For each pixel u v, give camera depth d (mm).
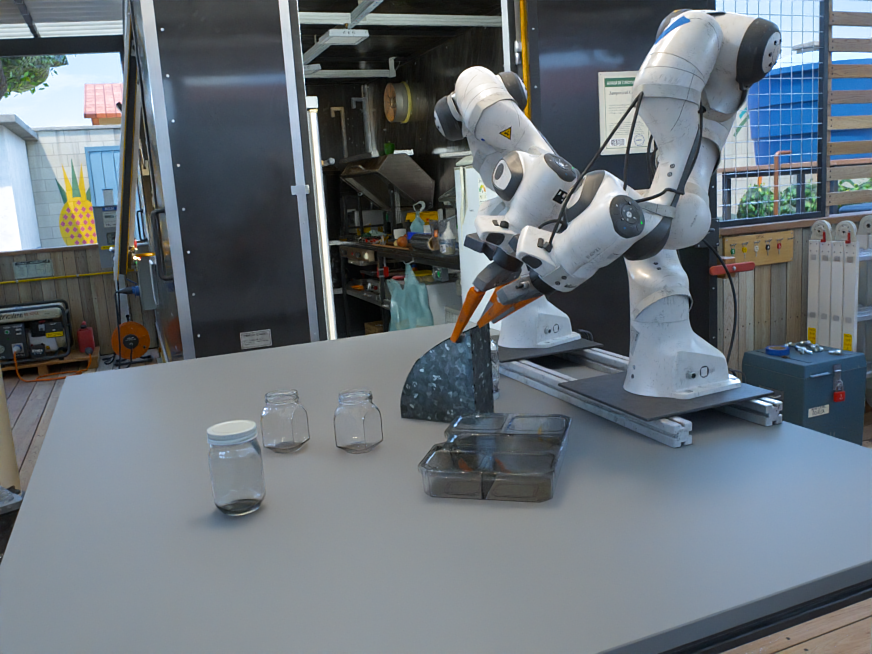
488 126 1533
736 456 1227
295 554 994
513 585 880
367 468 1289
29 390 5591
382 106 6492
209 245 2663
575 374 1818
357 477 1251
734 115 1391
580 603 833
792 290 3720
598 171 1229
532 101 2969
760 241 3583
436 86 5371
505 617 816
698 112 1350
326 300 3464
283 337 2805
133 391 1951
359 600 871
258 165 2689
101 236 6406
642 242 1234
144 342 6331
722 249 3529
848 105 5190
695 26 1231
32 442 4292
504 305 1318
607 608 819
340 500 1161
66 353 6168
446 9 4296
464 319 1420
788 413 3285
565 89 2996
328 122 6745
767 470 1162
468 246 1434
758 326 3669
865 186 8896
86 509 1192
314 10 4109
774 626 846
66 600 914
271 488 1229
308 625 826
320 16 3719
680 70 1218
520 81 1697
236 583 928
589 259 1177
